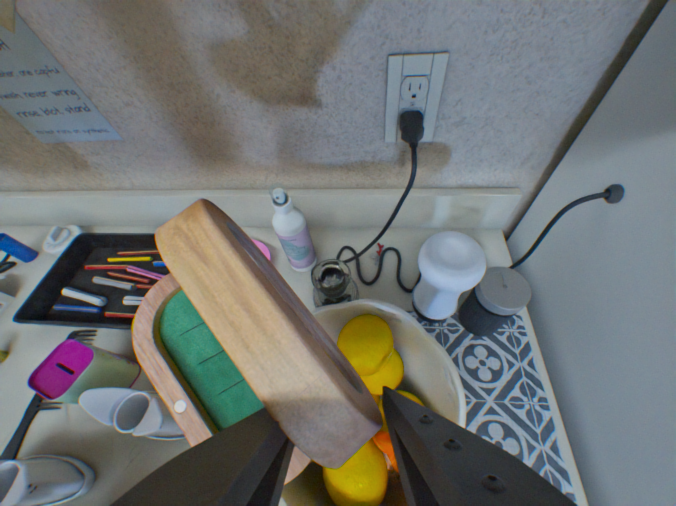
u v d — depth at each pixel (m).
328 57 0.328
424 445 0.072
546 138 0.396
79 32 0.321
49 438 0.380
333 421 0.088
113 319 0.475
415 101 0.360
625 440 0.288
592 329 0.335
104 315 0.481
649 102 0.268
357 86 0.354
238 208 0.532
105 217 0.581
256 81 0.356
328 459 0.091
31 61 0.350
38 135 0.443
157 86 0.368
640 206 0.276
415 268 0.497
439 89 0.346
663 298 0.252
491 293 0.344
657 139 0.260
